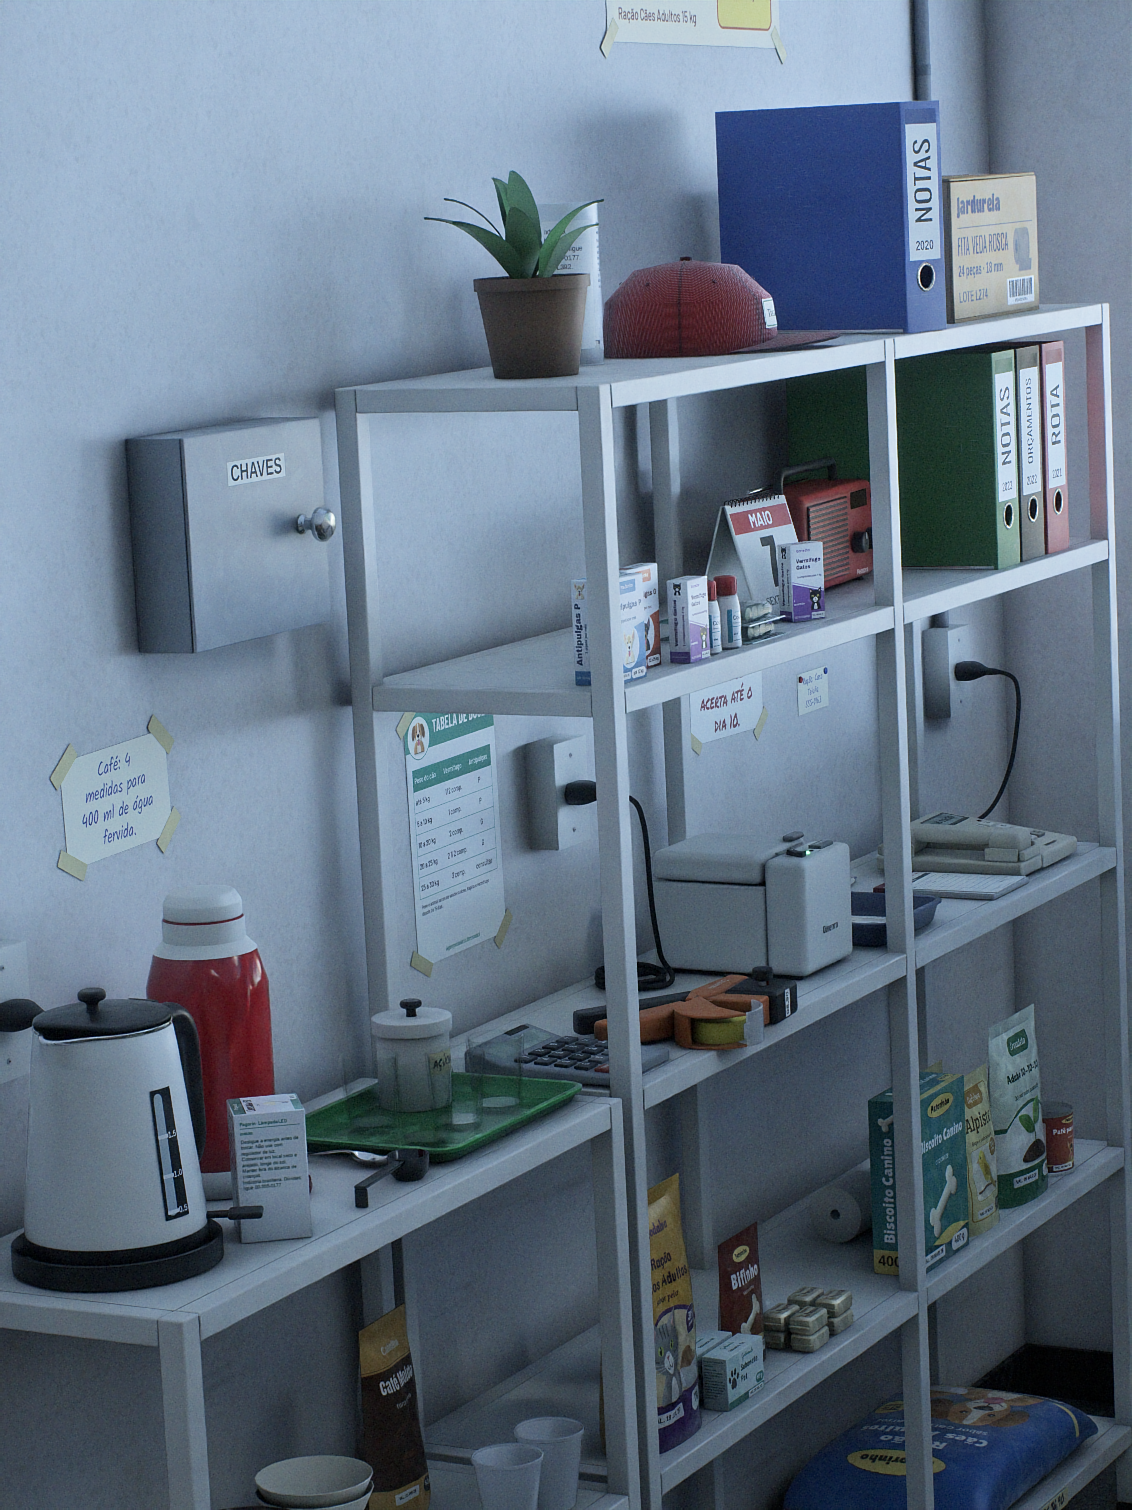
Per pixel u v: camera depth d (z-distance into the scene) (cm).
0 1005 341.5
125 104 361.3
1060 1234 566.1
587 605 381.3
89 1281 327.1
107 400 360.2
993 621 552.1
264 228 382.7
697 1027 406.5
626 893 385.2
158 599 363.7
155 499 362.1
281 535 374.9
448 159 413.7
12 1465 352.2
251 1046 353.9
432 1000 416.1
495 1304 430.3
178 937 353.0
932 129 445.9
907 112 442.2
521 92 427.2
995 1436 491.5
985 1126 478.1
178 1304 323.0
